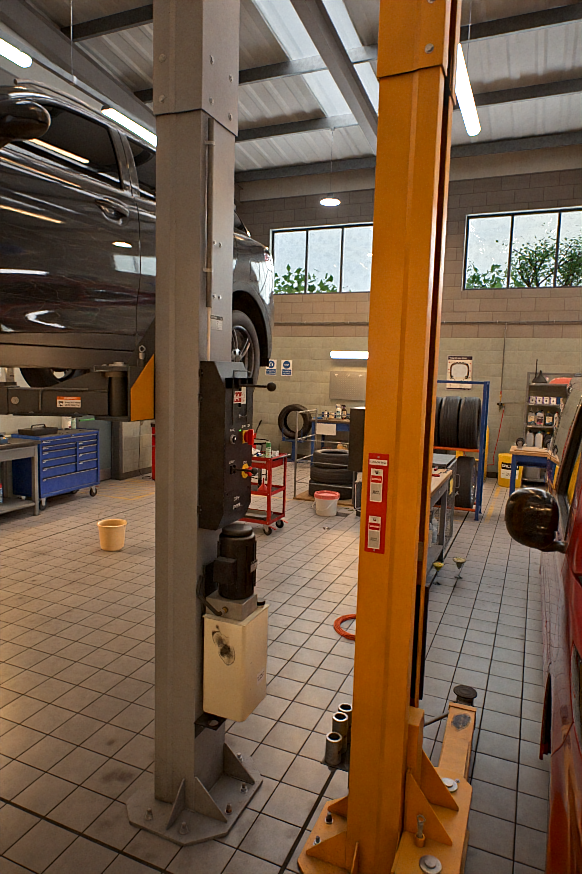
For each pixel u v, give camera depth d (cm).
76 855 213.0
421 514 211.1
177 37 203.7
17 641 374.2
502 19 661.3
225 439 214.0
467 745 261.0
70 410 212.6
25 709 301.4
